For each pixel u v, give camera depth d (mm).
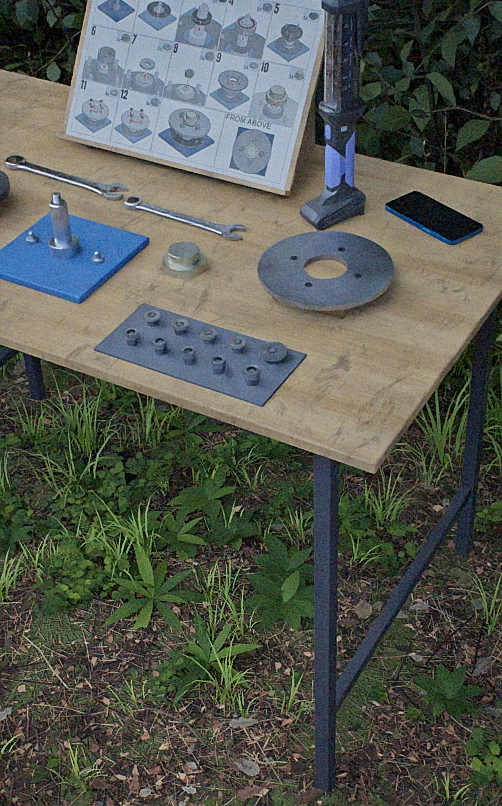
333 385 1606
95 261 1823
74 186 2031
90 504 2540
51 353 1684
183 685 2175
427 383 1602
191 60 2016
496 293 1753
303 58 1931
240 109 1983
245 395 1590
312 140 2079
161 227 1923
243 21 1972
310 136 2068
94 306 1764
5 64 3310
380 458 1499
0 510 2519
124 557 2385
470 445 2237
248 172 1984
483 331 2080
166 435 2656
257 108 1970
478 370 2132
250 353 1659
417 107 2695
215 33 1994
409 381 1607
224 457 2618
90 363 1661
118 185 2013
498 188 1976
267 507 2511
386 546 2391
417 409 1573
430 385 1599
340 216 1902
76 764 2033
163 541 2435
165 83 2040
